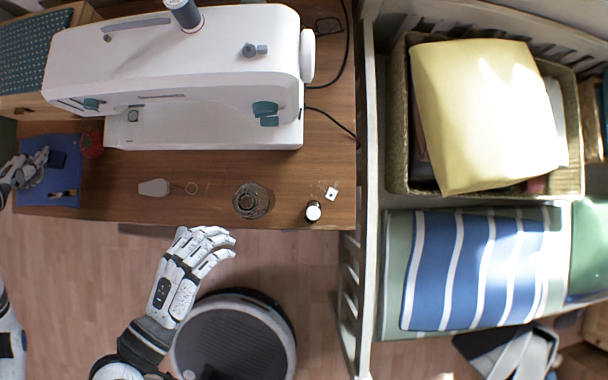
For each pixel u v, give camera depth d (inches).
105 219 23.09
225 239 15.70
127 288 51.43
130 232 34.40
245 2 20.89
